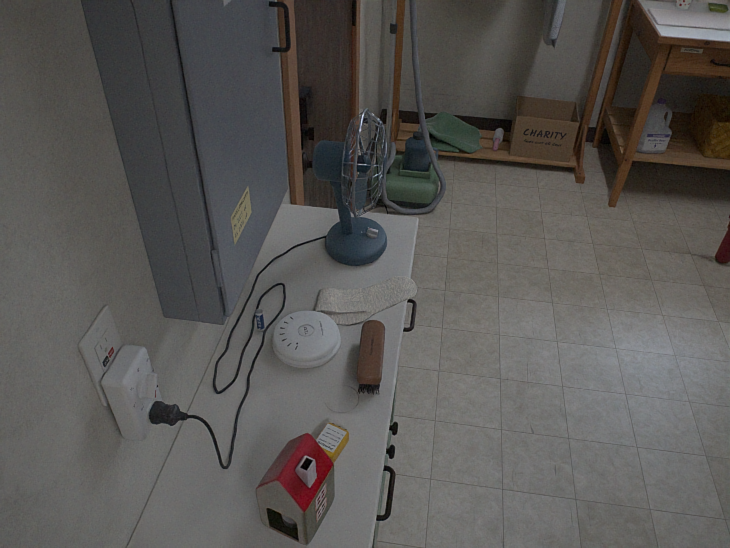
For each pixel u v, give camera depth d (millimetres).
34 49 568
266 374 1127
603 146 3680
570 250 2894
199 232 804
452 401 2205
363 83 2817
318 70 1821
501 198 3222
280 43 1379
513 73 3521
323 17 1806
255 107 919
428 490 1935
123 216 770
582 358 2374
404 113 3776
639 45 3317
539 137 3338
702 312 2585
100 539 799
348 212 1366
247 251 960
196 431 1030
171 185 762
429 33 3448
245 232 939
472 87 3611
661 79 3414
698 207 3197
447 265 2791
